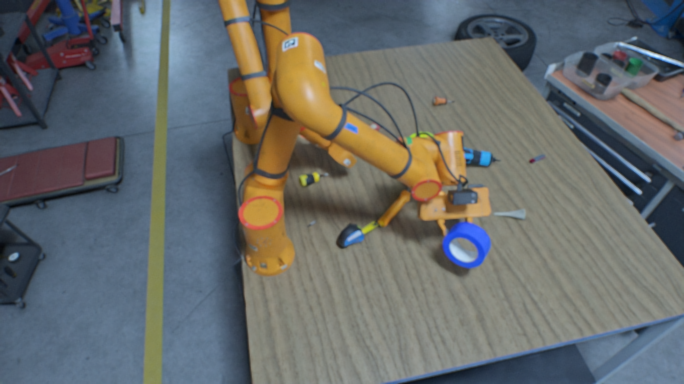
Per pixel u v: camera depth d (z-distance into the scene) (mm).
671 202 1597
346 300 1256
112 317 2167
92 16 3845
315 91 921
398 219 1443
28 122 3028
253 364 1140
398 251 1363
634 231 1404
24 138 3034
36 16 3826
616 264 1325
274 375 1121
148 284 2285
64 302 2220
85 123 3132
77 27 3749
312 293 1271
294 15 4122
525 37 3417
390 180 1556
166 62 3628
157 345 2073
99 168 2648
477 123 1753
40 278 2311
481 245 1157
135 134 3049
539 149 1654
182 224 2538
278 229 1199
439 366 1133
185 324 2142
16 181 2616
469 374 1750
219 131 3062
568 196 1502
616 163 1753
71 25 3714
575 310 1229
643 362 2000
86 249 2430
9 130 3092
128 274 2325
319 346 1170
